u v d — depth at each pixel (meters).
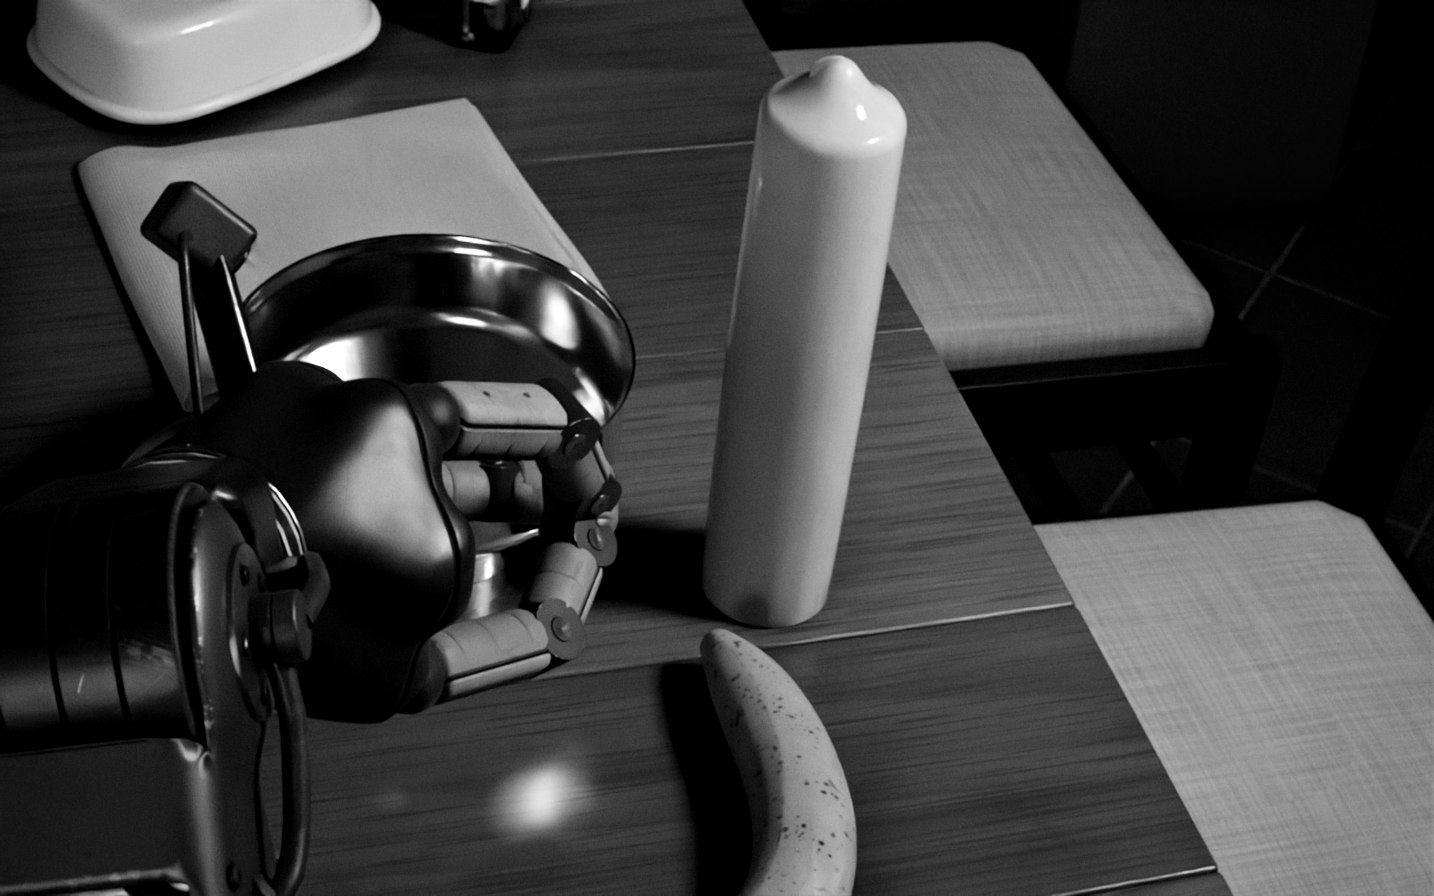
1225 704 1.340
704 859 0.849
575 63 1.239
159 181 1.117
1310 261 2.531
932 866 0.855
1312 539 1.462
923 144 1.747
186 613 0.512
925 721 0.908
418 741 0.880
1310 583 1.428
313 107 1.190
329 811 0.852
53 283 1.068
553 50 1.247
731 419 0.889
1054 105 1.822
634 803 0.866
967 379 1.599
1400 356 1.462
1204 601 1.405
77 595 0.505
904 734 0.902
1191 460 1.718
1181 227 2.557
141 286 1.057
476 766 0.874
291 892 0.524
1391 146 2.719
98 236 1.097
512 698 0.900
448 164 1.152
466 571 0.646
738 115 1.213
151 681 0.502
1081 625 0.954
